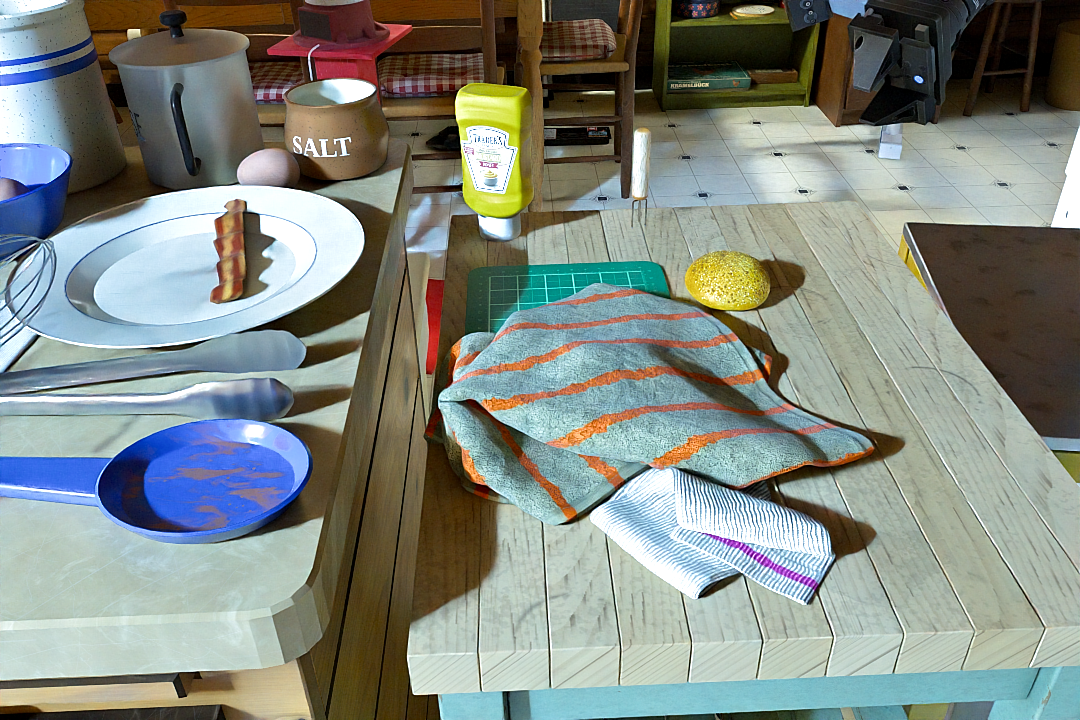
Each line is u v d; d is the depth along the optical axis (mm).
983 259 1062
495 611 526
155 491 520
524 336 672
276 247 766
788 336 760
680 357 687
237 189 828
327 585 496
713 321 741
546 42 2875
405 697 920
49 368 601
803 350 742
